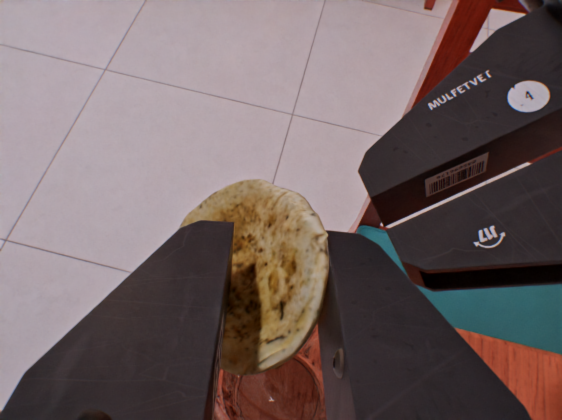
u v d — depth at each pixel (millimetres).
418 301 114
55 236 1172
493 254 118
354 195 1303
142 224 1207
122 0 1607
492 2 449
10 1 1559
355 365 95
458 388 92
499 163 143
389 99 1488
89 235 1180
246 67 1504
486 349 366
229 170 1309
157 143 1333
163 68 1472
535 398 351
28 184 1236
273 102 1442
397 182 135
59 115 1352
